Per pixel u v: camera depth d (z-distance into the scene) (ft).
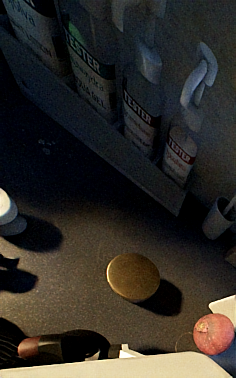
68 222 0.573
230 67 0.505
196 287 0.846
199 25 0.458
